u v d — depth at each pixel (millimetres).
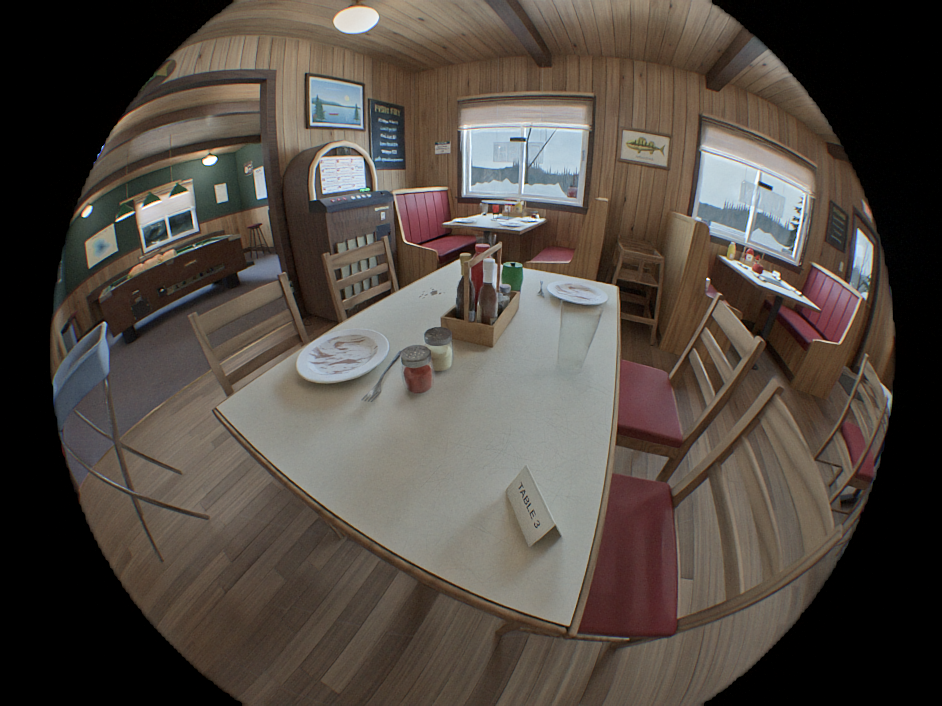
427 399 537
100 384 1421
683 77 1603
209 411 1423
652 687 385
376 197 2241
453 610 733
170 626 301
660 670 438
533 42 1627
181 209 3999
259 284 3576
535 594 253
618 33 1322
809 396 1494
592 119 2288
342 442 439
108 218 2277
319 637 585
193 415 1371
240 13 489
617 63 1837
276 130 1639
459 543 310
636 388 1009
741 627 437
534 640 635
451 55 2196
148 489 843
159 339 2224
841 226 1252
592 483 379
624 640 491
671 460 851
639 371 1102
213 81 939
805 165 1269
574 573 270
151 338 2247
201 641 358
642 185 2437
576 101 2212
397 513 342
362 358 635
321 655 530
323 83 1770
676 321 1961
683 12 637
